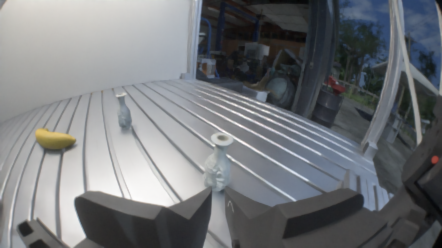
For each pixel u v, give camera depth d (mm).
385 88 174
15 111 209
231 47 10986
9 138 117
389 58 144
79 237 70
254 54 5321
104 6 367
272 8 3965
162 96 505
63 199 98
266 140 287
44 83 309
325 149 258
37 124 216
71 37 331
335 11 2621
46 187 97
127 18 468
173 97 480
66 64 364
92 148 198
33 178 93
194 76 827
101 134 240
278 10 3994
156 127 310
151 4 503
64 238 59
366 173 171
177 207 53
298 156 237
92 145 205
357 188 113
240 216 51
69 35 320
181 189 162
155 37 605
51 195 92
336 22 3347
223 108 436
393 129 1772
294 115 434
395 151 1452
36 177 99
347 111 4007
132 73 608
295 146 266
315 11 1388
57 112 298
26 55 192
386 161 1206
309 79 1881
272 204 146
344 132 2204
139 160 197
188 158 223
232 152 239
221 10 5069
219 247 108
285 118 401
